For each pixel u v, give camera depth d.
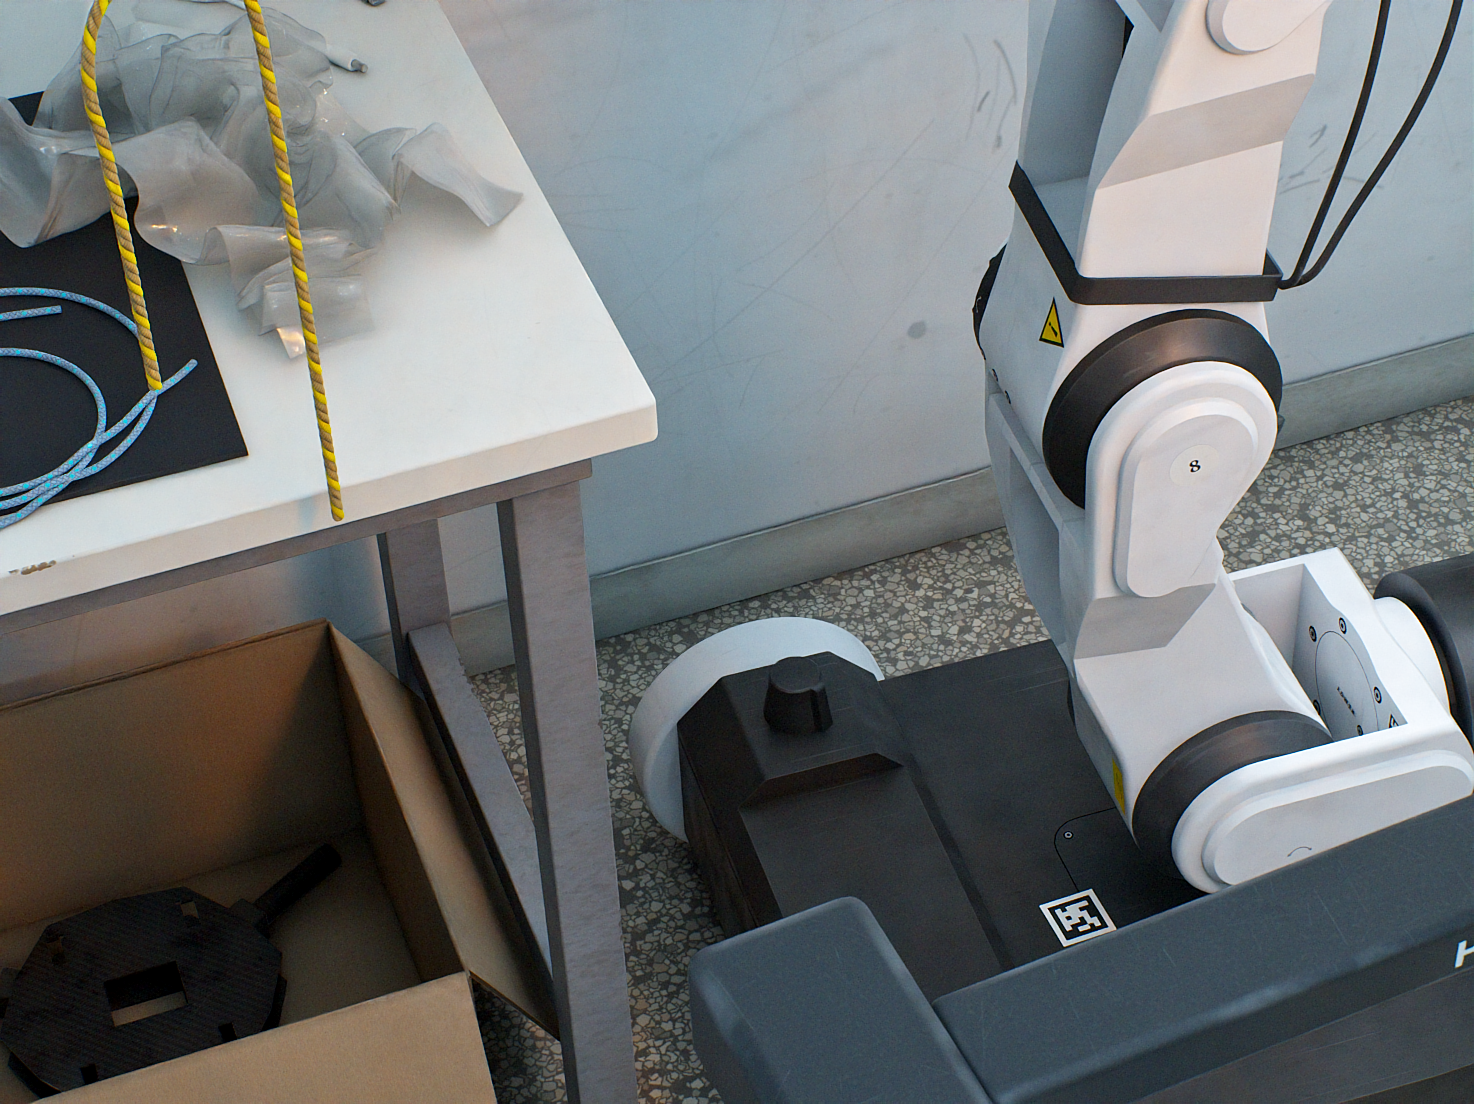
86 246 1.747
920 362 2.517
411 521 1.669
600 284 2.354
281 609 2.449
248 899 2.389
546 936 2.121
